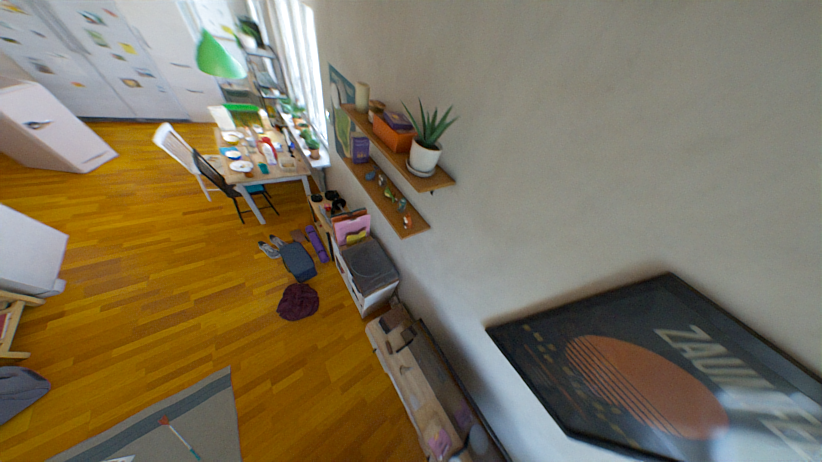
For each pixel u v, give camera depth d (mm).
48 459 1089
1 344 1219
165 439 1234
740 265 324
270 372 1566
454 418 1172
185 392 1377
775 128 267
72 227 1839
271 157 2022
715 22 274
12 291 1364
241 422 1362
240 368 1534
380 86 954
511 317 779
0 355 1192
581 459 740
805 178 262
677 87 315
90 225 1890
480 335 994
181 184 2453
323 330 1852
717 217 326
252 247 2181
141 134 2803
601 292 496
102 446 1159
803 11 232
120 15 2236
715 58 283
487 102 566
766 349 320
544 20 412
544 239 569
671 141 337
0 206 1440
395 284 1632
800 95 248
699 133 313
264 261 2118
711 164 314
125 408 1270
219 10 2884
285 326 1791
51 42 2140
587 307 520
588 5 359
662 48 314
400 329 1604
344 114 1418
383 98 968
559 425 744
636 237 413
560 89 429
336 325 1908
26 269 1436
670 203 361
